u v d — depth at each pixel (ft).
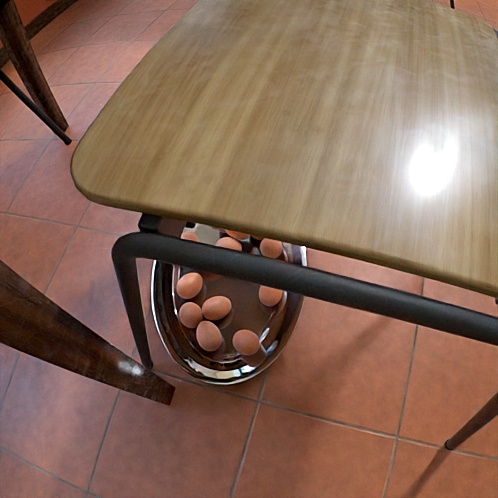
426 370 2.129
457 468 1.944
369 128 0.784
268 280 0.723
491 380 2.101
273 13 0.971
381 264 0.698
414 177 0.738
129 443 2.013
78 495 1.911
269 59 0.875
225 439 2.021
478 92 0.846
